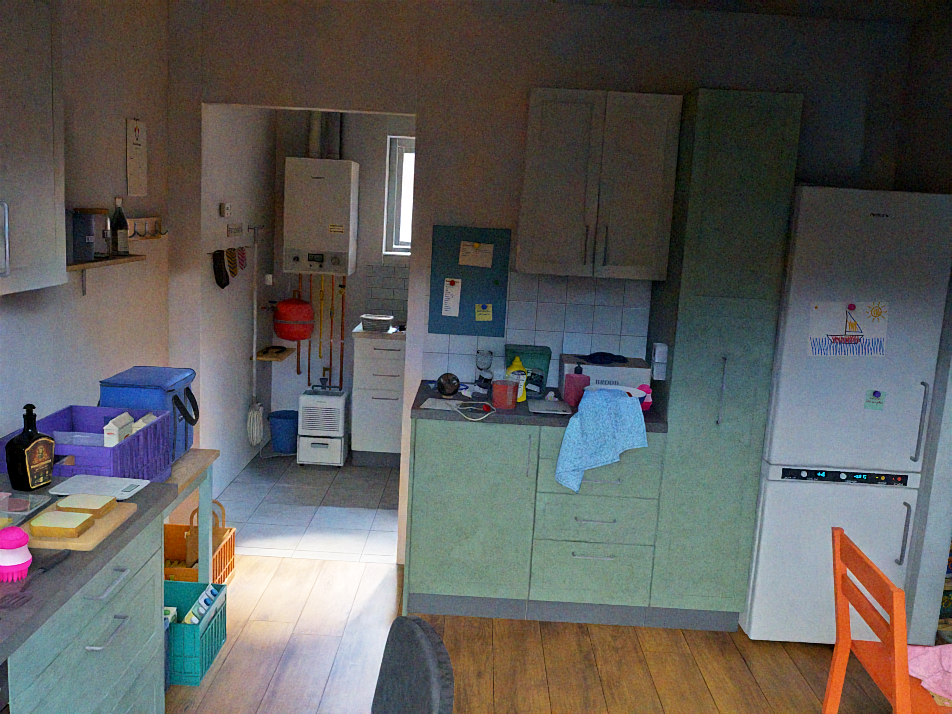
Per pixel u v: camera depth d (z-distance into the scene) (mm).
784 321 3456
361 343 5671
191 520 3902
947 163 3508
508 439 3601
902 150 3897
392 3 3876
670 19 3867
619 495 3632
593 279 4056
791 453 3513
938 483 3477
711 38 3878
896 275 3388
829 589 3606
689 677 3398
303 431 5746
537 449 3606
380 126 6008
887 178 3965
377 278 6176
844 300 3408
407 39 3901
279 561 4265
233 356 5284
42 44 2170
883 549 3573
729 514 3638
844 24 3858
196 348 4150
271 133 5893
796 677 3441
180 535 4037
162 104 3897
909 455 3506
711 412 3567
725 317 3500
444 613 3800
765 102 3362
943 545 3519
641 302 4070
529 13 3874
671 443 3592
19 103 2080
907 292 3398
